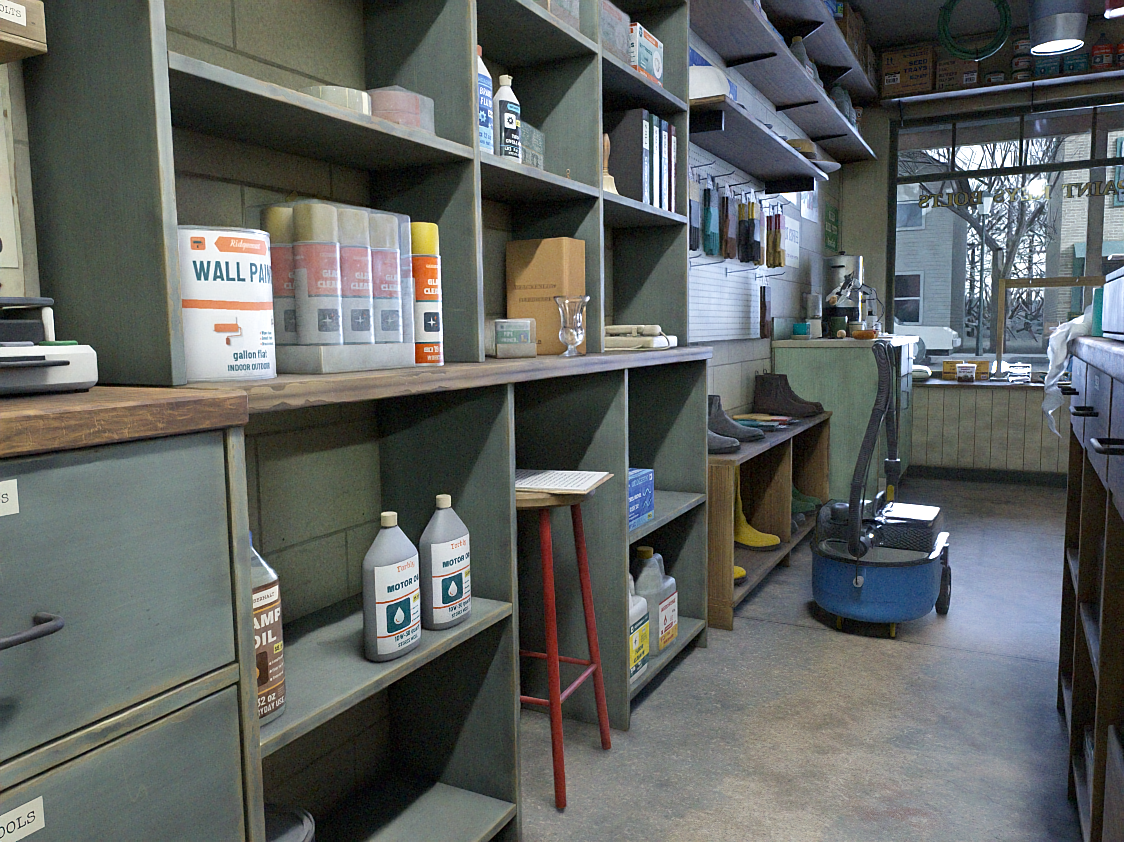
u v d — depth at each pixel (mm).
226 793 904
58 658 738
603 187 2108
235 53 1340
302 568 1508
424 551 1415
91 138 1007
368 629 1292
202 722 874
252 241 1092
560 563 2115
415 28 1541
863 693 2274
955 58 5515
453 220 1544
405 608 1315
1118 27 5103
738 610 2949
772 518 3479
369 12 1584
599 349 2009
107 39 977
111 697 783
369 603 1286
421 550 1419
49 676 731
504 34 1804
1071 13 3903
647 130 2261
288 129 1267
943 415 5309
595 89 1950
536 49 1904
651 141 2301
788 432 3345
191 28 1268
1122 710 1280
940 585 2812
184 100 1101
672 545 2622
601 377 2014
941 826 1669
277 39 1415
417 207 1578
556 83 1993
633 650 2140
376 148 1408
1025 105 5438
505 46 1880
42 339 931
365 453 1645
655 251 2554
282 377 1148
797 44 4486
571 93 1978
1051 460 5063
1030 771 1869
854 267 5094
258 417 1407
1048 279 5310
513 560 1564
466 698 1637
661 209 2316
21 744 712
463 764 1656
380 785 1678
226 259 1064
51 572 730
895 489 3026
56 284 1064
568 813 1731
